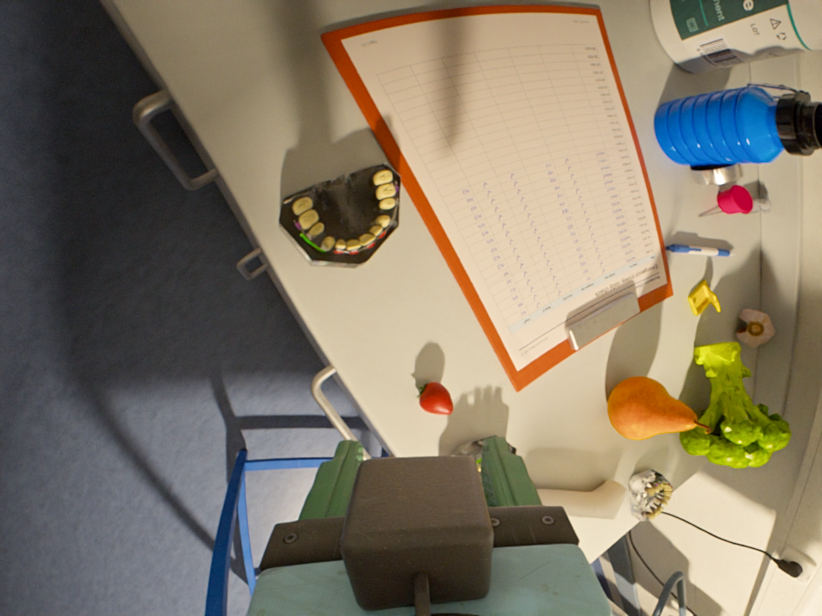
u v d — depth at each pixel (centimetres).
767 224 29.8
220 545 37.2
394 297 17.1
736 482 79.4
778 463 65.5
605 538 52.3
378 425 22.4
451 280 18.7
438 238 15.6
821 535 61.8
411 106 6.8
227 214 23.6
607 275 25.5
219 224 23.9
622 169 17.7
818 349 41.8
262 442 68.1
